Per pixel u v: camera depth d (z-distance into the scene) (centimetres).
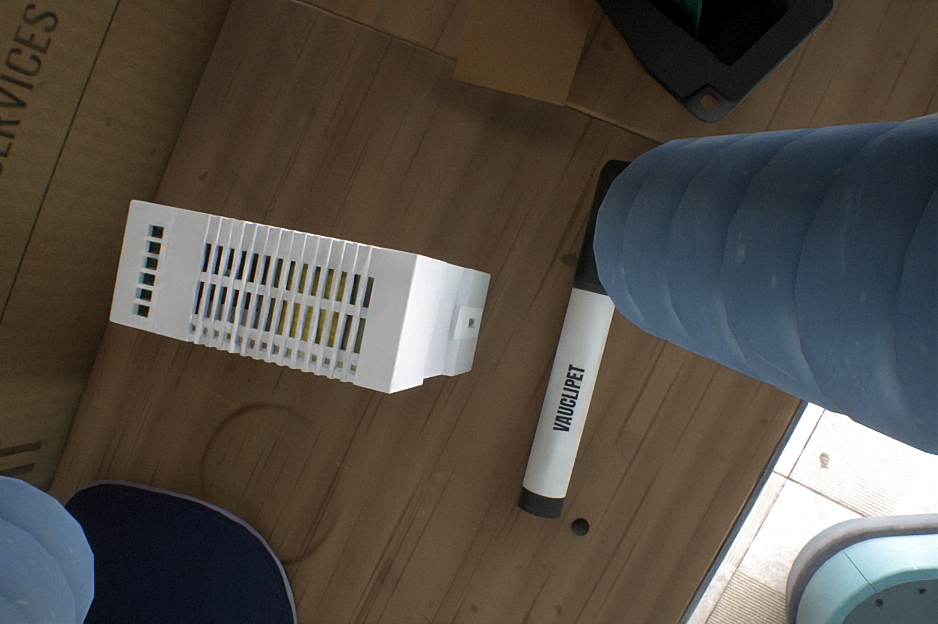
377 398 29.5
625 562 26.9
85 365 32.6
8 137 24.0
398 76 29.3
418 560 29.1
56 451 33.1
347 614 29.9
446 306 24.7
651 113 26.7
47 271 28.2
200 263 21.4
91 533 30.6
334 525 30.0
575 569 27.4
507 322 28.1
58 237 27.9
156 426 32.3
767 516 99.9
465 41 28.6
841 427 97.4
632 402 26.9
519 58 28.0
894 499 95.5
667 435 26.6
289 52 30.6
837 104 25.0
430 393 29.0
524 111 28.0
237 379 31.2
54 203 27.1
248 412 31.1
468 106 28.6
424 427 29.0
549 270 27.7
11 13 22.1
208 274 21.3
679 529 26.4
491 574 28.3
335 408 30.0
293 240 20.6
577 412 25.9
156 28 27.9
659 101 26.6
